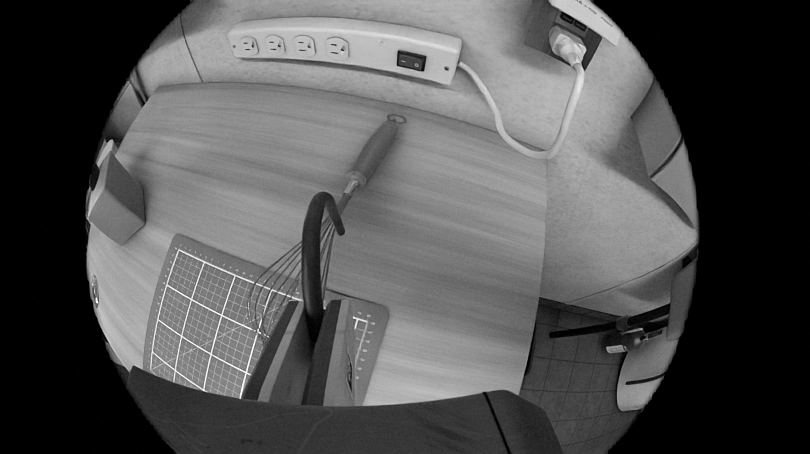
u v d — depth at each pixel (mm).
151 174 352
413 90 376
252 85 418
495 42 266
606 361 1114
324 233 310
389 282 318
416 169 369
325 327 90
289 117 392
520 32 240
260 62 374
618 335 1040
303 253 104
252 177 355
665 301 751
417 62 283
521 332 304
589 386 1070
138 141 377
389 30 270
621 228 495
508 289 321
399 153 376
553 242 656
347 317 96
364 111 400
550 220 573
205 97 410
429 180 364
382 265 324
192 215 332
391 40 270
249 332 286
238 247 321
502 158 384
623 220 468
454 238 339
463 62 309
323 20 277
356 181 326
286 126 386
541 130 366
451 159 378
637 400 779
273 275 310
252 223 333
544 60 261
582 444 938
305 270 102
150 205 333
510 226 349
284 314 98
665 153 186
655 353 805
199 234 324
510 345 299
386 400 274
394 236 336
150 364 252
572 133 345
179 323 280
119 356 241
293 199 346
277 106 399
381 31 269
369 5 260
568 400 1050
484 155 384
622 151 324
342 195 321
